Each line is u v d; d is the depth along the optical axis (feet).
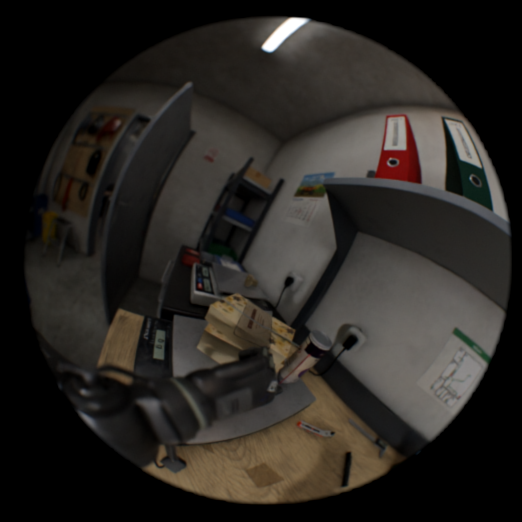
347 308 1.485
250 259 3.881
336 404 0.839
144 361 0.506
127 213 2.235
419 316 0.751
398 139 0.458
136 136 5.704
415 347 0.655
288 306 2.275
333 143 2.467
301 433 0.488
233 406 0.262
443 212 0.310
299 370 0.714
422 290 0.804
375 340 1.059
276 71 1.337
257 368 0.393
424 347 0.568
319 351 0.680
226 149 4.434
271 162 5.404
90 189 1.902
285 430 0.512
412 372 0.540
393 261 1.170
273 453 0.284
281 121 3.792
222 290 1.531
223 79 1.776
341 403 0.853
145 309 3.547
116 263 2.315
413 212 0.550
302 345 0.773
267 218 3.850
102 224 4.015
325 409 0.770
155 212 4.172
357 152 1.850
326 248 2.027
